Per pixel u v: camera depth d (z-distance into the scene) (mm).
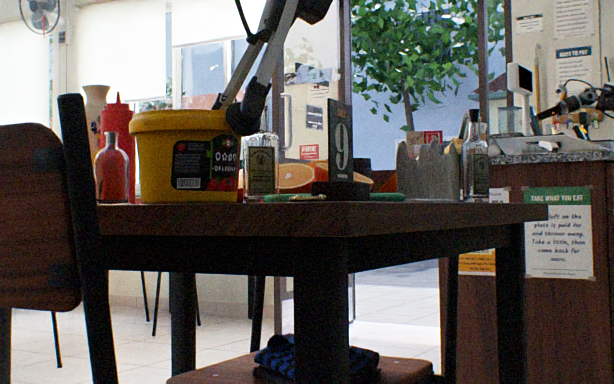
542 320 2552
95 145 1301
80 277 653
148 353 4045
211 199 797
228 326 4947
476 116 1123
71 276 662
